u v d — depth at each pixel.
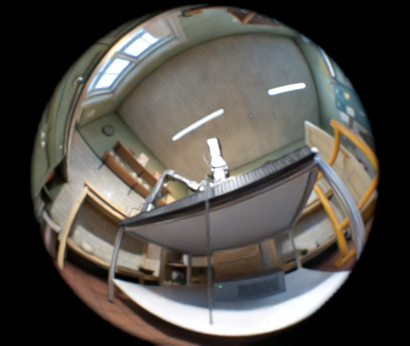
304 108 1.481
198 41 0.726
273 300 0.162
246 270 0.792
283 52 0.611
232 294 0.323
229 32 0.507
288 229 0.754
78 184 0.702
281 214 0.493
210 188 0.348
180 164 2.678
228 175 0.491
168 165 2.687
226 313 0.163
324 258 0.479
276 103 1.589
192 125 1.994
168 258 1.531
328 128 1.325
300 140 2.076
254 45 0.716
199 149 2.410
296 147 2.046
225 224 0.507
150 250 1.348
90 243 0.579
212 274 1.187
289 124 1.865
